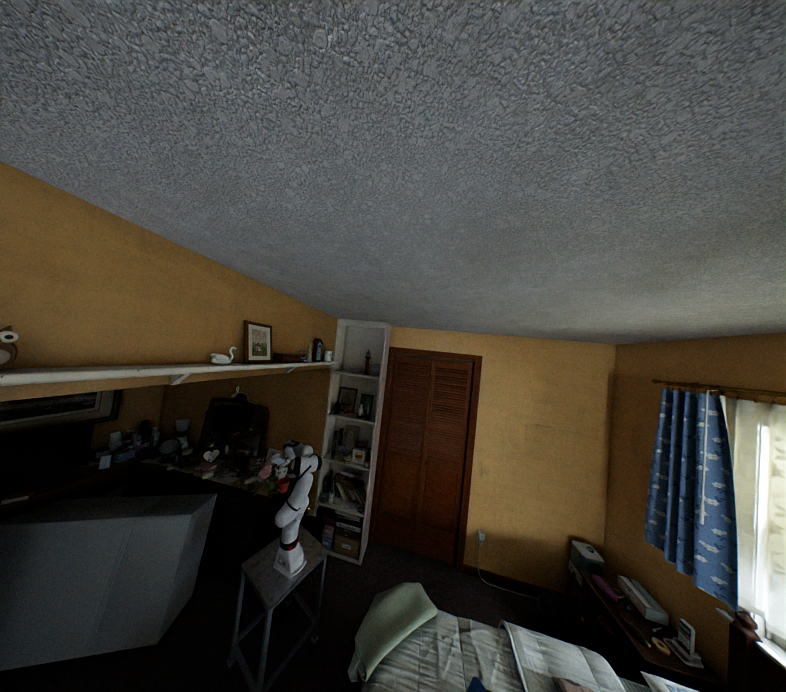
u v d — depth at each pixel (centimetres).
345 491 226.7
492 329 190.0
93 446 215.0
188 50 24.7
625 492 174.6
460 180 38.2
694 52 20.7
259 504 178.1
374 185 41.6
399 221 51.8
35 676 121.9
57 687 119.1
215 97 29.3
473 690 91.8
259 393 241.0
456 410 225.1
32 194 50.4
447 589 192.7
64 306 56.4
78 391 60.2
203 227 65.3
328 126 31.4
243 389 245.7
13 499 152.8
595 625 147.9
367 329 246.6
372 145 33.6
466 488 213.5
